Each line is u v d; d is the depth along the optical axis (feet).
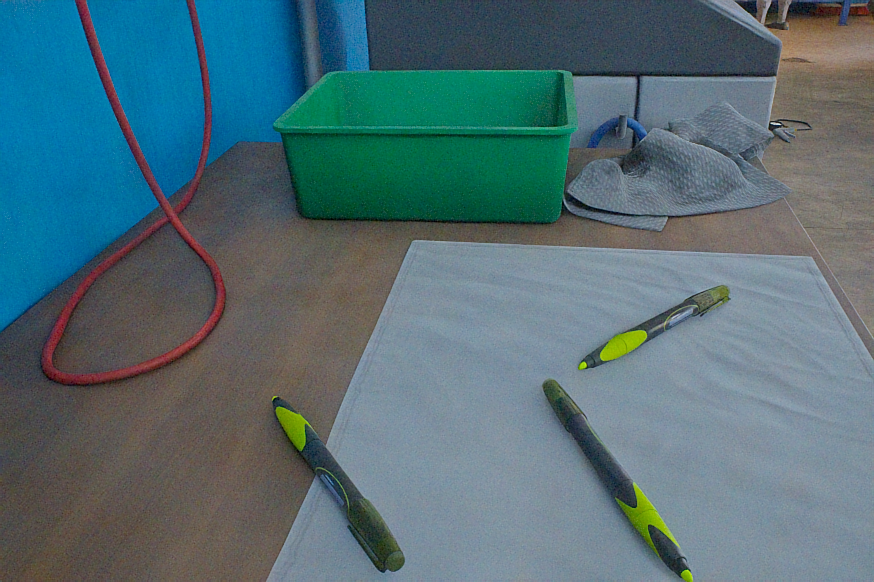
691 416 1.388
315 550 1.139
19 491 1.275
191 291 1.881
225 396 1.492
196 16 2.218
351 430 1.384
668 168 2.303
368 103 2.680
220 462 1.323
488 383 1.498
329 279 1.914
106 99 2.125
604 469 1.222
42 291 1.898
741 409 1.402
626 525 1.163
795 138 11.404
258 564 1.123
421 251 2.033
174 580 1.102
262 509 1.221
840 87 13.883
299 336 1.679
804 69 15.171
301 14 3.304
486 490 1.239
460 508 1.205
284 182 2.538
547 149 2.032
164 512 1.222
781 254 1.956
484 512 1.196
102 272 1.973
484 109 2.638
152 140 2.374
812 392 1.440
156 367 1.579
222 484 1.274
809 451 1.296
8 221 1.769
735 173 2.285
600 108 3.078
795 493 1.211
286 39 3.464
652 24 2.893
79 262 2.040
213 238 2.157
